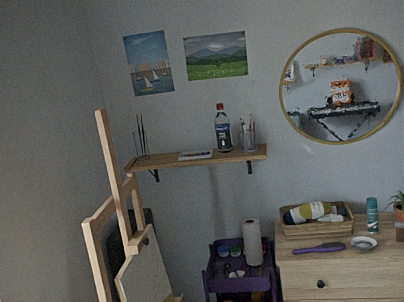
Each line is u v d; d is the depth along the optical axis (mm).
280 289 2551
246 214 2441
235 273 2226
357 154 2261
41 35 1800
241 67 2205
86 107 2130
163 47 2227
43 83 1773
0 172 1461
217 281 2103
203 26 2173
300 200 2375
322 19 2094
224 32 2169
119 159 2443
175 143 2372
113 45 2260
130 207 2522
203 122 2317
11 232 1488
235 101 2262
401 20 2054
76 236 1913
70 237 1862
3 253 1441
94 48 2277
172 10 2171
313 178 2329
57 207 1782
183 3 2154
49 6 1891
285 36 2137
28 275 1560
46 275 1667
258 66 2195
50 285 1688
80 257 1932
